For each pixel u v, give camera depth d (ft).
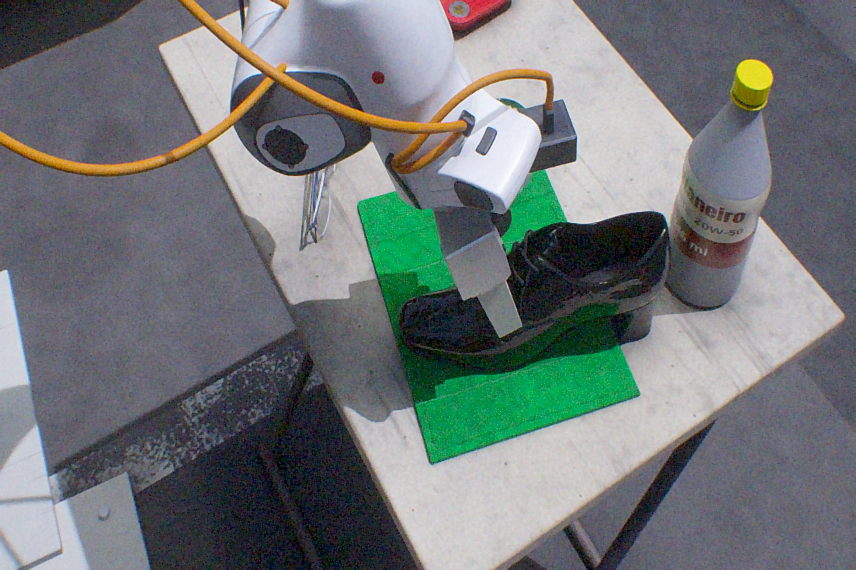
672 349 3.169
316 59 2.357
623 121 3.707
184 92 3.766
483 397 3.051
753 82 2.785
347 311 3.234
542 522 2.849
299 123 2.406
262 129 2.439
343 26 2.278
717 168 2.927
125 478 5.555
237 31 3.950
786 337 3.198
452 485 2.908
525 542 2.820
